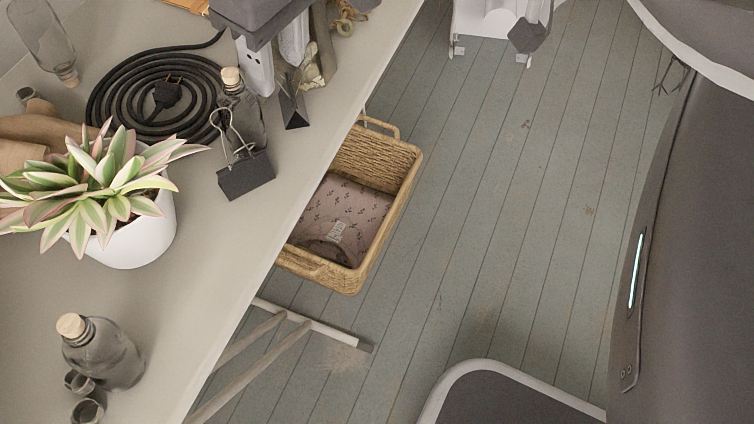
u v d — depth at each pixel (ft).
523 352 4.562
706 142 0.871
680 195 0.840
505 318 4.714
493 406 3.540
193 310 1.590
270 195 1.799
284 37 1.789
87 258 1.672
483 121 5.854
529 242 5.102
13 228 1.236
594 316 4.734
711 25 0.284
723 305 0.720
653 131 5.814
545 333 4.650
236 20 1.460
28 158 1.611
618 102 6.021
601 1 6.900
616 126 5.843
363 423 4.256
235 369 4.458
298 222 5.050
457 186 5.416
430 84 6.123
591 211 5.283
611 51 6.435
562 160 5.599
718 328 0.704
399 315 4.715
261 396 4.350
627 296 0.888
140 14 2.247
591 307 4.777
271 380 4.416
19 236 1.708
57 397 1.459
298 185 1.821
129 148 1.532
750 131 0.874
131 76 2.052
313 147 1.904
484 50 6.415
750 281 0.738
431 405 3.553
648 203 0.960
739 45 0.277
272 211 1.767
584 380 4.450
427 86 6.106
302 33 1.742
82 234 1.405
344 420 4.265
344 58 2.132
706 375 0.674
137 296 1.610
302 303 4.760
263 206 1.777
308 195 1.826
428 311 4.738
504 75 6.210
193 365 1.508
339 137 1.943
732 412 0.650
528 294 4.832
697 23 0.291
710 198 0.808
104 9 2.260
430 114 5.895
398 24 2.237
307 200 1.832
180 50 2.142
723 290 0.731
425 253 5.028
